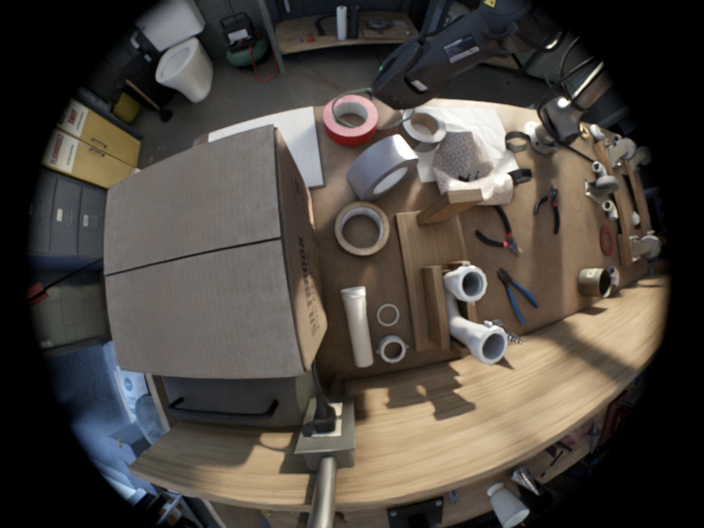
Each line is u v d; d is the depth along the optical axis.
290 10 1.071
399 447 0.208
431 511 0.352
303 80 1.328
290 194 0.240
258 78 1.332
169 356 0.191
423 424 0.240
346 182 0.426
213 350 0.191
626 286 0.420
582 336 0.302
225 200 0.199
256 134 0.203
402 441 0.217
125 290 0.195
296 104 1.318
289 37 1.121
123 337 0.192
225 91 1.328
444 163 0.423
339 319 0.414
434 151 0.429
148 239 0.198
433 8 0.815
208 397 0.260
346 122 0.432
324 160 0.428
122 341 0.192
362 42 1.125
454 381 0.326
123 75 0.945
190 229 0.198
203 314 0.193
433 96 0.273
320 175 0.422
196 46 0.945
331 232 0.421
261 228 0.196
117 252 0.198
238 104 1.321
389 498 0.139
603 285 0.371
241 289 0.194
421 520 0.329
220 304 0.193
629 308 0.297
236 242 0.196
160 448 0.192
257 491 0.152
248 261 0.195
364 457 0.201
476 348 0.242
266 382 0.262
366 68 1.335
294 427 0.272
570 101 0.257
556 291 0.416
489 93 1.332
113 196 0.203
